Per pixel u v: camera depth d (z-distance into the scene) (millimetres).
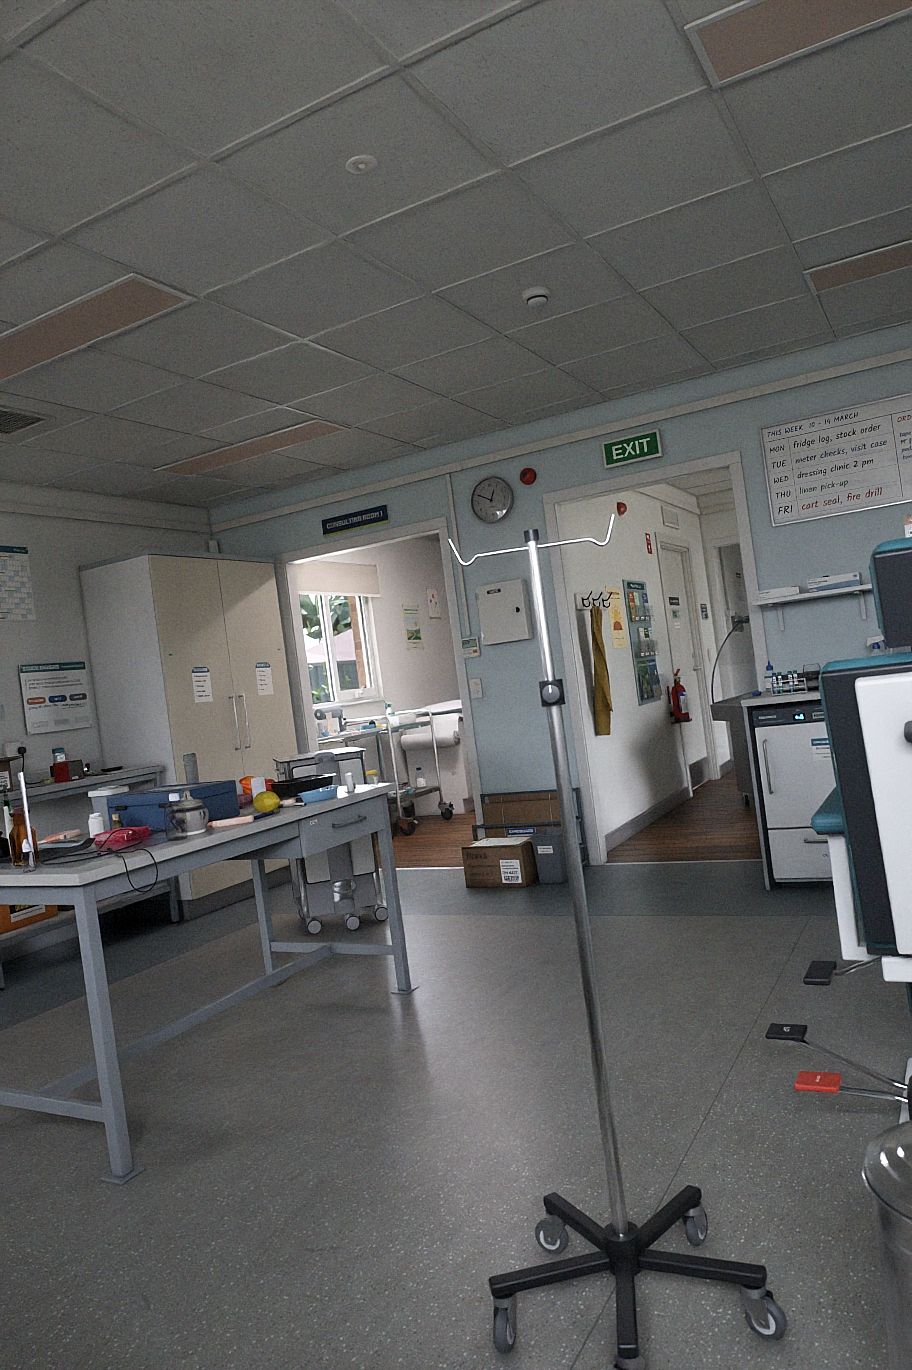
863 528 4704
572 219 3085
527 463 5543
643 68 2324
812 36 2251
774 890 4399
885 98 2583
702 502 8924
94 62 2045
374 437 5444
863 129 2734
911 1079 2075
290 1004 3656
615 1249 1635
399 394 4707
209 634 5732
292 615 6427
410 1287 1815
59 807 5360
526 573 5587
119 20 1930
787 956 3455
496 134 2538
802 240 3453
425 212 2916
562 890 4966
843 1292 1634
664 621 7526
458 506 5775
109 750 5632
